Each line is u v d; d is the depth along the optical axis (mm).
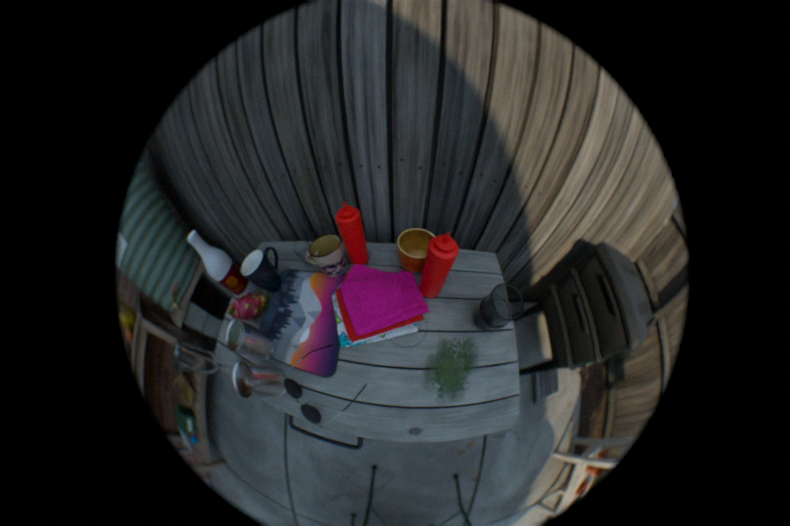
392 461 455
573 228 425
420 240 439
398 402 261
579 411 403
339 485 307
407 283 404
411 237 431
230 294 706
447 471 399
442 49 100
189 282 358
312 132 275
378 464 439
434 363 306
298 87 156
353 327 326
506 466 343
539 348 779
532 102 146
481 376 285
